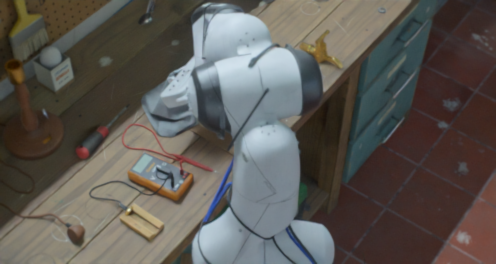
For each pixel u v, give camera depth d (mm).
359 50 2114
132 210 1735
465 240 2742
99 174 1820
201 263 1362
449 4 3596
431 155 2996
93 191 1787
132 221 1714
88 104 1965
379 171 2940
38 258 1667
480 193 2881
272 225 1273
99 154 1860
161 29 2156
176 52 2096
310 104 1225
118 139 1892
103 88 2003
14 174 1814
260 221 1265
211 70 1194
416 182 2908
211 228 1369
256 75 1192
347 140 2556
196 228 1739
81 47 2103
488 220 2800
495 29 3487
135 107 1961
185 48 2107
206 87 1182
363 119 2522
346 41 2137
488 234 2761
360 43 2133
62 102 1969
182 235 1713
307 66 1214
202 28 1582
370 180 2911
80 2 2019
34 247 1685
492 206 2842
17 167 1821
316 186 2734
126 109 1956
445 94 3213
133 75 2036
